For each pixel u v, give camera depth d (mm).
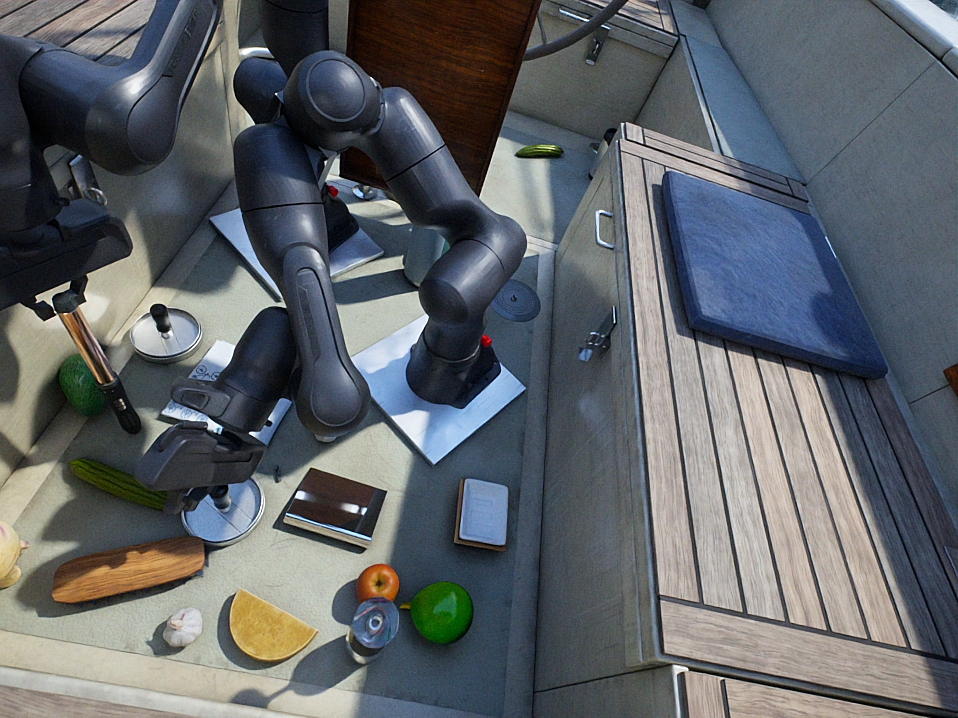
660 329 803
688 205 970
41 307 629
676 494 631
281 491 912
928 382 855
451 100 1143
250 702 732
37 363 809
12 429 793
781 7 1536
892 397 862
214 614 780
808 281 908
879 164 1089
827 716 523
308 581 841
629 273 875
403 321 1213
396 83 1128
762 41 1580
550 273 1461
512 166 1730
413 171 751
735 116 1409
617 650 624
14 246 567
